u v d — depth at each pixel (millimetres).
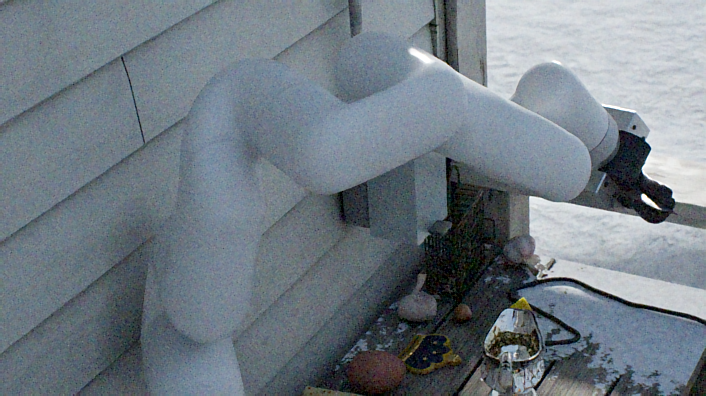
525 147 1325
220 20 1432
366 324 1892
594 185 1511
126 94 1305
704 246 2444
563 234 2595
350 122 1126
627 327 1824
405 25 1834
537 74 1442
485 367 1655
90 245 1292
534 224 2653
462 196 2066
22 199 1191
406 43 1226
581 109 1437
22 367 1239
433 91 1173
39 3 1175
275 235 1624
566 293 1913
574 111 1431
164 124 1361
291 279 1664
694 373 1725
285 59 1575
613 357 1763
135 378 1404
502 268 1987
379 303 1922
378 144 1149
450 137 1216
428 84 1170
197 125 1180
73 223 1268
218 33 1430
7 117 1151
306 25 1586
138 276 1380
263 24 1505
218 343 1291
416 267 2018
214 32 1424
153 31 1317
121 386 1384
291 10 1554
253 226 1193
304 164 1121
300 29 1575
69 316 1292
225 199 1170
